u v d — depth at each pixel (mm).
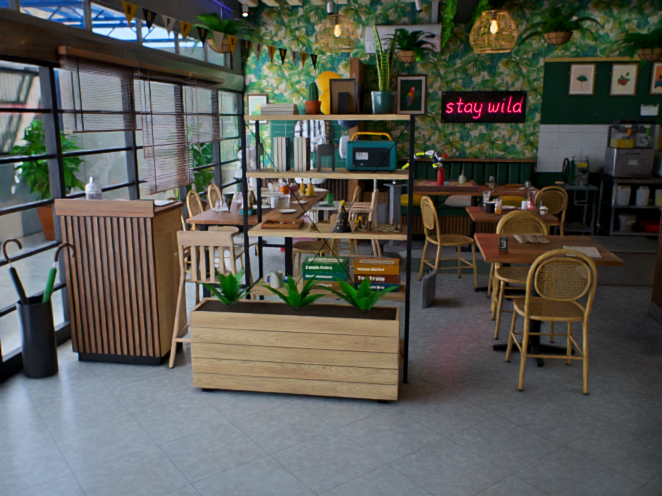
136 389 3591
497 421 3204
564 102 7880
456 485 2645
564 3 7633
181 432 3097
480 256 7049
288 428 3135
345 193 8553
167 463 2818
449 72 8012
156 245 3764
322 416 3261
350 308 3536
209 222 5050
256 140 3805
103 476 2716
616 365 3929
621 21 7580
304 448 2945
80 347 3949
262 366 3460
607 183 8013
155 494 2585
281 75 8347
